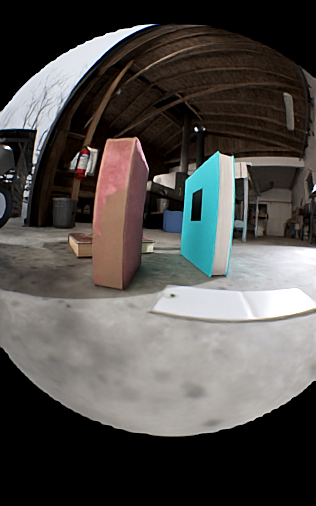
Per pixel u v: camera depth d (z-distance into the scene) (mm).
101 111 1504
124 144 205
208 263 340
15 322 51
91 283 222
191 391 51
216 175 324
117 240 212
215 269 331
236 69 1180
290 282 257
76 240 369
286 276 304
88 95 2307
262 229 3729
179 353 98
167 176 3630
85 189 3783
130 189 222
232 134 4330
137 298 202
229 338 116
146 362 82
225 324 144
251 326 131
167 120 4421
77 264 303
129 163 208
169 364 83
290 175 4797
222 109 3166
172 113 4391
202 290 243
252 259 541
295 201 5495
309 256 583
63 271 240
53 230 925
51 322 92
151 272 333
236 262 485
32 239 457
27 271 176
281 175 5139
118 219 211
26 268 185
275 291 214
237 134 4192
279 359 62
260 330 119
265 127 2983
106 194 209
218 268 333
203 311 172
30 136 2033
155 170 6046
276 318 135
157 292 231
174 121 4465
